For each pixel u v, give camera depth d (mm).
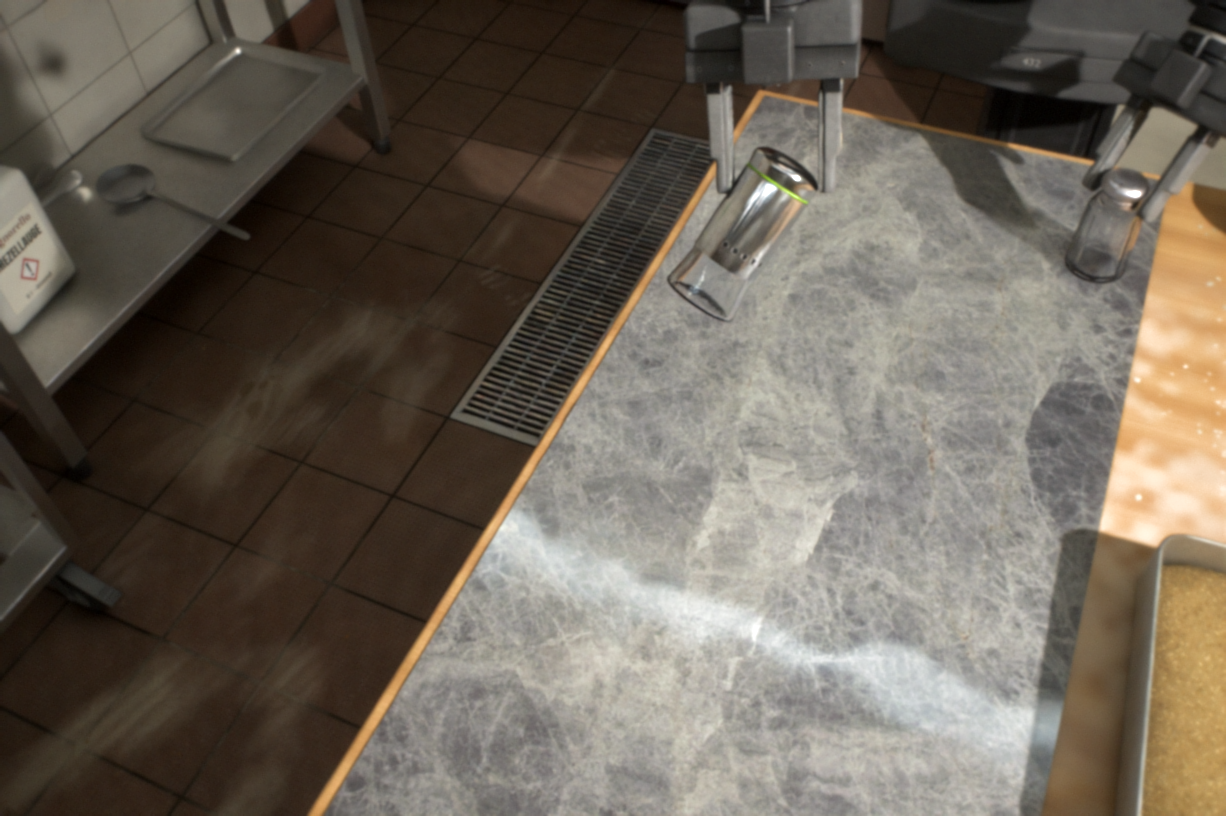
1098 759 710
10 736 1720
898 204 1074
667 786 709
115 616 1853
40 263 1986
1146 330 953
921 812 692
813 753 719
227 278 2393
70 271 2060
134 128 2393
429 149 2664
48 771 1680
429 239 2448
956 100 2703
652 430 902
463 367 2191
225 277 2395
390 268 2391
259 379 2195
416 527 1945
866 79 2778
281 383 2183
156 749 1695
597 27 2991
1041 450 872
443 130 2714
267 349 2246
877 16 2807
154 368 2225
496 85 2830
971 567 805
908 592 794
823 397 917
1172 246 1021
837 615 784
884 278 1007
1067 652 758
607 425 908
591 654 773
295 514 1974
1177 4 1134
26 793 1659
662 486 865
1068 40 1119
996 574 801
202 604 1860
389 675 1760
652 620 788
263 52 2538
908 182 1095
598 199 2514
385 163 2636
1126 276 995
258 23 2792
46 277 2007
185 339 2276
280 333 2275
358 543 1929
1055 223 1046
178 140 2352
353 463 2044
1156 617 720
